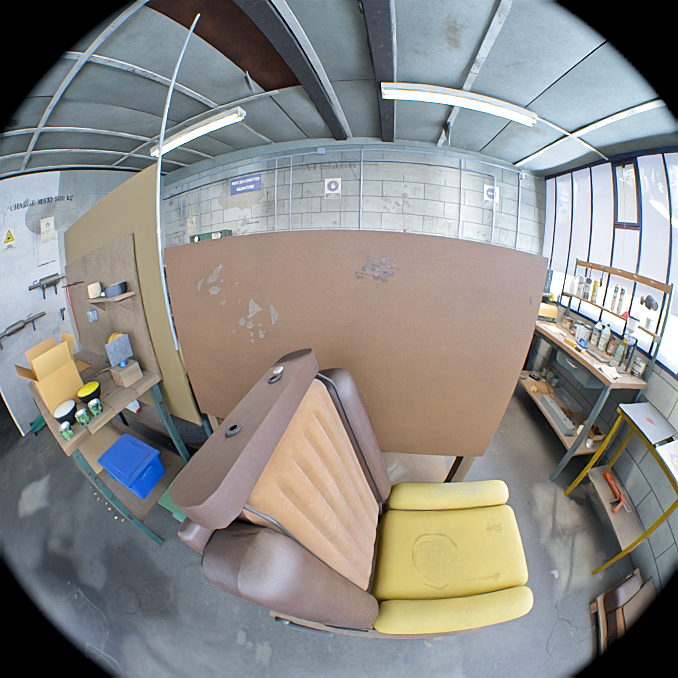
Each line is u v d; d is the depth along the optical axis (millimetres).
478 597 298
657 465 403
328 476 351
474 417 713
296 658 381
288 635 493
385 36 514
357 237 567
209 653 294
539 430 1649
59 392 513
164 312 791
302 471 307
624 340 803
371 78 1000
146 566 604
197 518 169
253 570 153
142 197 602
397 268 580
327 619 188
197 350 832
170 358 888
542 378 1940
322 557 276
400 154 2142
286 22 412
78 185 1223
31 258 895
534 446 1490
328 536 307
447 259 544
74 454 436
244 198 2669
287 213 2679
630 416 589
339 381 494
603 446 779
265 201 2652
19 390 852
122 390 772
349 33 523
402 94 1063
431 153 2046
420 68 784
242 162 2452
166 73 542
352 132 1998
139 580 505
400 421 773
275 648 416
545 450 1421
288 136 2073
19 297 825
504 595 270
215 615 506
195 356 848
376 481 588
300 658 383
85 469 471
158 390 934
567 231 1639
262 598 137
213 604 559
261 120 1596
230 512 186
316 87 1106
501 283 533
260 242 617
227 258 655
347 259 596
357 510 435
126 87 452
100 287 781
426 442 793
